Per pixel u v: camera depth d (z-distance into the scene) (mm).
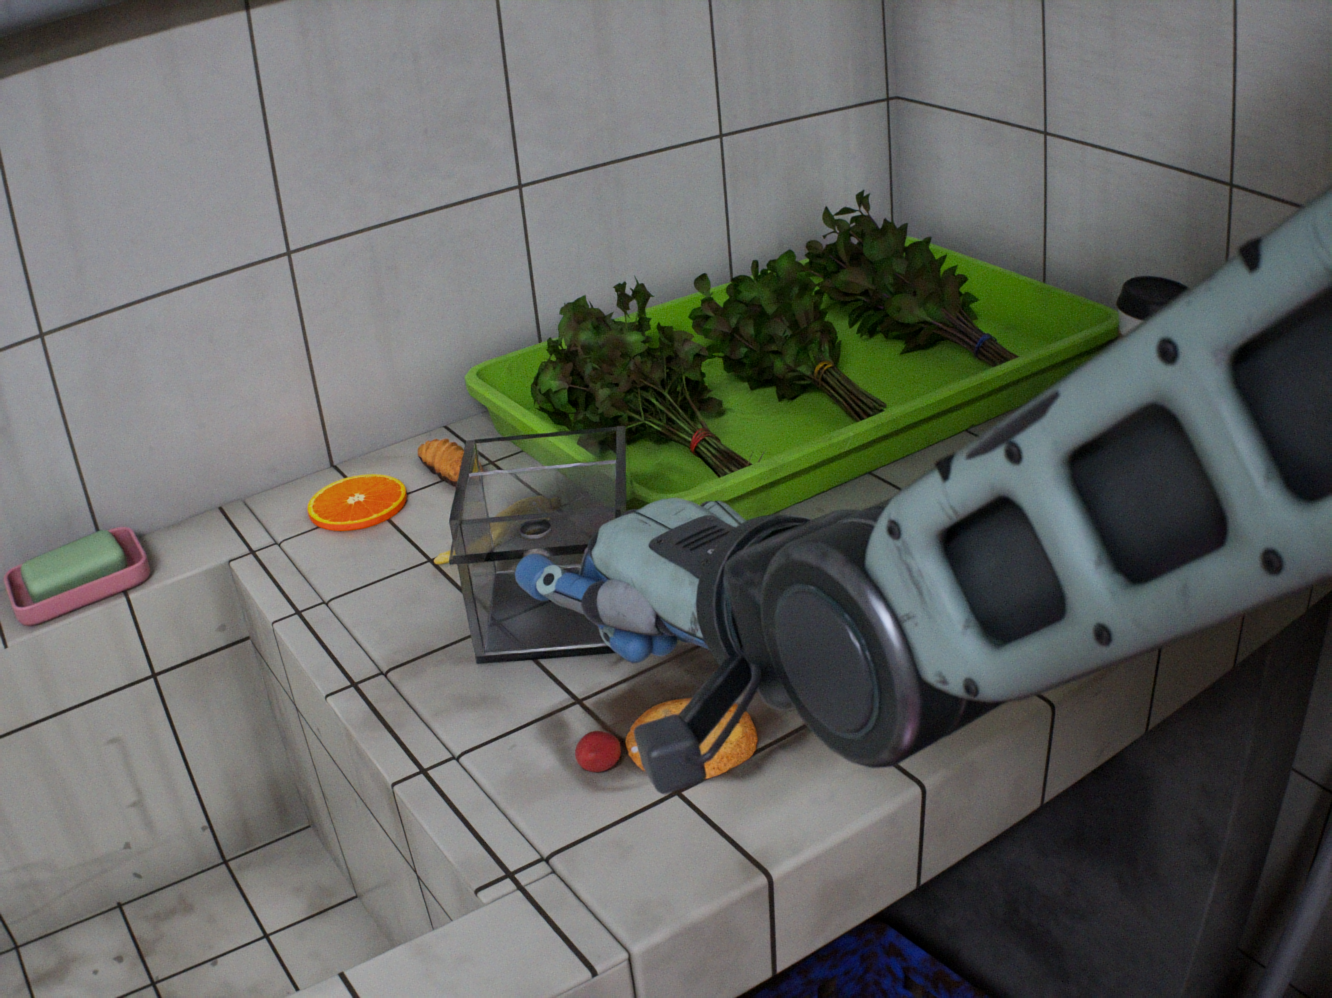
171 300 927
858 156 1238
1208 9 894
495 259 1068
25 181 829
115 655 911
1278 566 248
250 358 981
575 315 999
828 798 669
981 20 1103
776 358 1047
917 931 1539
